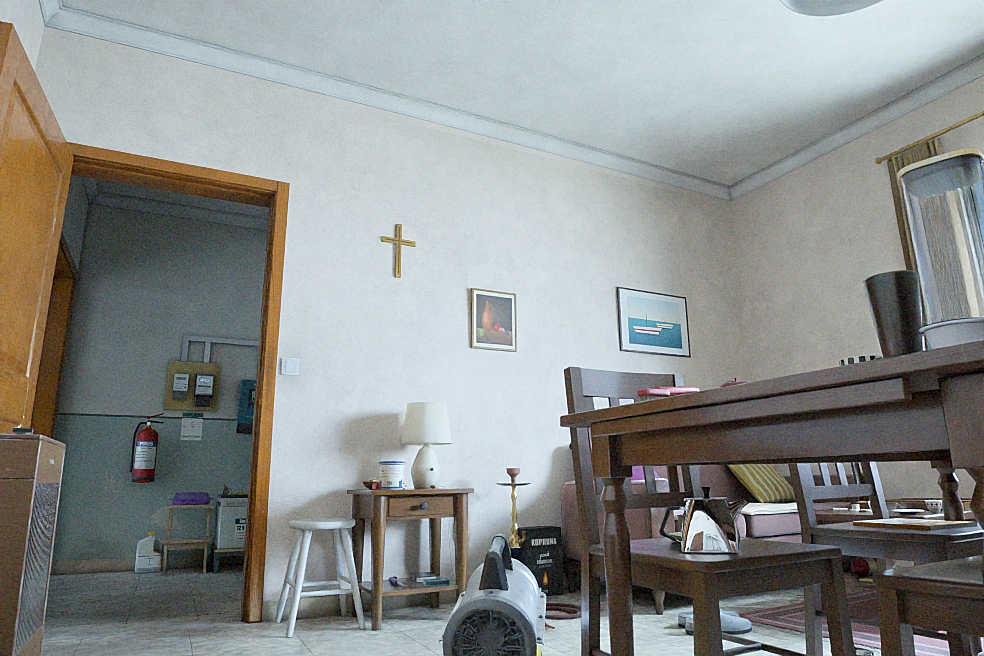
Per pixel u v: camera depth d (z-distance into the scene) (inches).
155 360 187.48
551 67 135.41
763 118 155.75
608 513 53.15
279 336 121.76
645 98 147.07
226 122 126.22
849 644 51.78
